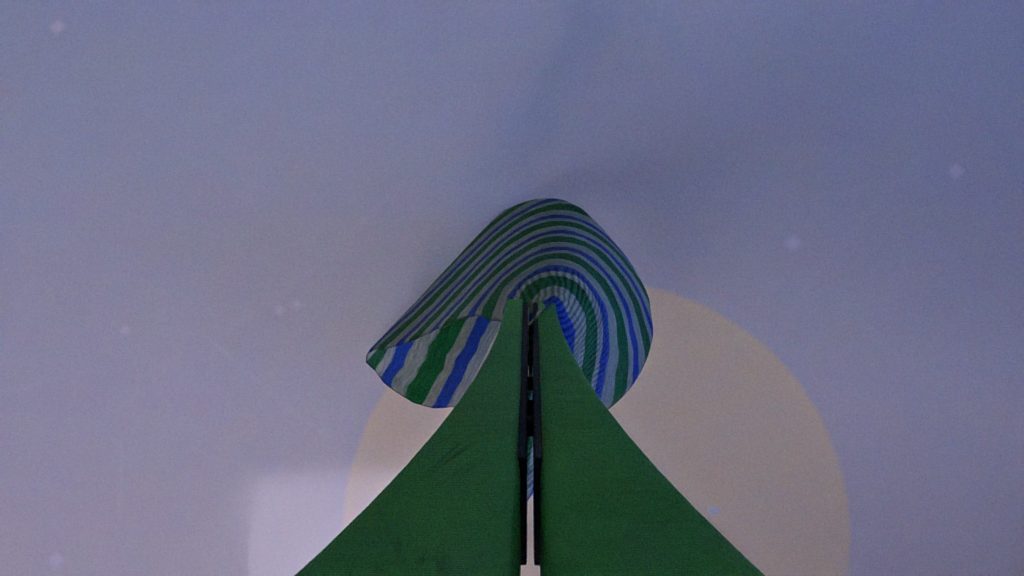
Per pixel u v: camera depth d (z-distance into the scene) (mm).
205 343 362
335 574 90
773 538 353
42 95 367
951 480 351
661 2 359
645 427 356
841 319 354
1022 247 352
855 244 355
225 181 364
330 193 362
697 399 355
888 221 354
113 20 367
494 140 360
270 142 363
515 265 228
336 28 363
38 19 368
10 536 363
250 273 362
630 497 103
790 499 353
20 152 367
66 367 364
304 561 359
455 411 125
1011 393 351
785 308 355
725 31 358
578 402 128
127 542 362
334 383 360
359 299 361
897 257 354
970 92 354
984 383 352
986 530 351
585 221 285
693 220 357
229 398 362
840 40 357
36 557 363
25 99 367
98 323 364
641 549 93
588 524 98
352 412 360
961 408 352
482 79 361
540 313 165
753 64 357
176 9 366
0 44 368
